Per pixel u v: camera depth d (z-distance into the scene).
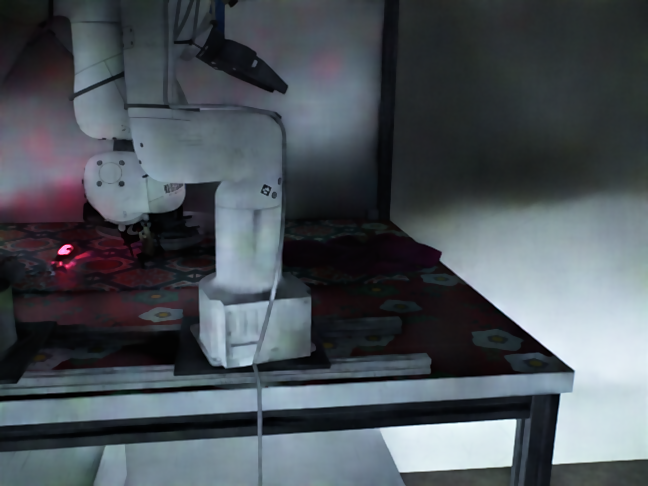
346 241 1.305
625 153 1.826
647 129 1.816
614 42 1.744
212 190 1.620
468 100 1.737
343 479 1.562
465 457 2.014
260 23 1.539
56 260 1.181
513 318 1.914
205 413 0.738
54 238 1.409
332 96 1.607
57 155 1.545
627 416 2.046
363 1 1.562
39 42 1.478
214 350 0.741
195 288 1.093
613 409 2.033
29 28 0.792
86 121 0.765
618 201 1.860
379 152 1.650
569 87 1.760
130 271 1.174
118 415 0.723
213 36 0.937
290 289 0.769
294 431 0.771
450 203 1.803
